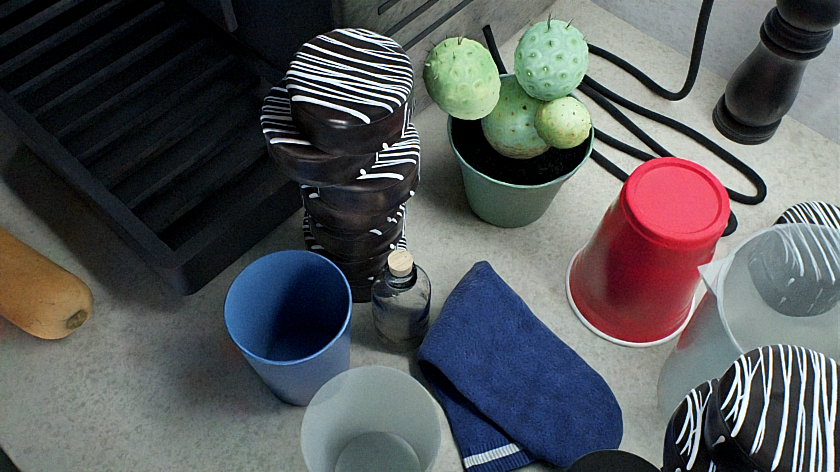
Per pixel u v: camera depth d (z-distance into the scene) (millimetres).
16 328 539
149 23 670
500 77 561
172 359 527
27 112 614
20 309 501
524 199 537
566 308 550
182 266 501
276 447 495
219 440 497
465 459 488
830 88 606
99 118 573
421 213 593
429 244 578
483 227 587
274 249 575
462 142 535
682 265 460
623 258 475
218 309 547
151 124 609
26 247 531
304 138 405
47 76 588
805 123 644
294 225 586
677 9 661
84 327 539
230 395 513
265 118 414
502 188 515
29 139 563
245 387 516
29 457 491
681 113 650
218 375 521
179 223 524
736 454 328
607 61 681
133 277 561
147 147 596
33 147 579
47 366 524
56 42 611
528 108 491
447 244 578
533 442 483
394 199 445
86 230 582
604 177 613
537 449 481
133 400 511
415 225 587
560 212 595
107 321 542
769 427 324
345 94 382
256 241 552
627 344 532
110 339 535
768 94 584
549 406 496
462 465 490
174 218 520
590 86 661
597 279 511
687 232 445
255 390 515
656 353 532
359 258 499
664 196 459
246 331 479
